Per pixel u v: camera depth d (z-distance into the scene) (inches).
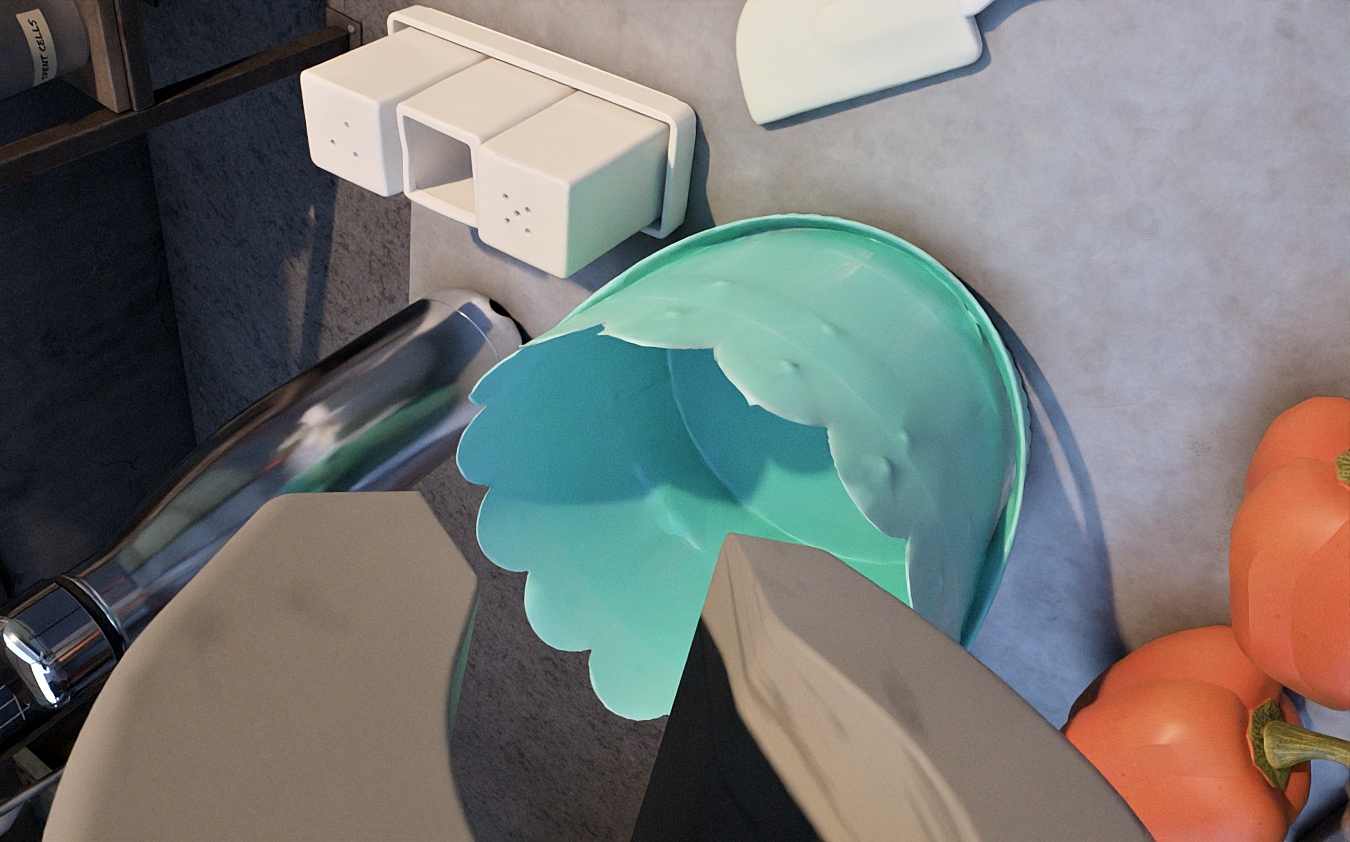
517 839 89.62
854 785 3.77
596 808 79.05
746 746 4.36
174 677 3.08
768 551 4.94
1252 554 12.76
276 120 59.36
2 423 69.23
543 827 85.67
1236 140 12.94
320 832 2.64
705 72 16.55
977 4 13.47
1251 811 14.44
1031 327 15.66
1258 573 12.76
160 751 2.78
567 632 18.00
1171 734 14.89
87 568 16.51
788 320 13.80
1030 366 15.99
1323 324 13.43
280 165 61.22
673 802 5.25
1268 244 13.32
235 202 65.61
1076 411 15.94
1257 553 12.69
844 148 15.89
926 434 13.81
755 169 16.93
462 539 70.59
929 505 13.47
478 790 89.03
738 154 16.97
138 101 44.66
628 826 77.70
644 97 16.95
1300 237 13.08
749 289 14.33
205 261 71.01
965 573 14.24
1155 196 13.78
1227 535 15.59
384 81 17.20
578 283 20.41
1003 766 3.50
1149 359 14.91
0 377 67.36
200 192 67.20
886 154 15.56
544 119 16.65
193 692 3.03
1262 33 12.24
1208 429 14.95
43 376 70.04
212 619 3.43
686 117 16.78
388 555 4.08
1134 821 3.38
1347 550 11.90
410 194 17.66
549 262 16.27
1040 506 17.13
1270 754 14.92
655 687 18.02
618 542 19.07
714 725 4.75
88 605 16.06
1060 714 19.10
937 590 13.39
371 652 3.37
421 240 22.35
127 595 16.46
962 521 14.08
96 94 44.49
